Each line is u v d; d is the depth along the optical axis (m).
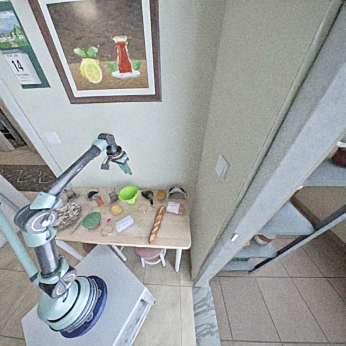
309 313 0.788
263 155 0.235
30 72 0.494
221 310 0.820
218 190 0.450
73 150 0.764
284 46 0.175
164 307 0.838
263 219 0.303
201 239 0.689
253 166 0.252
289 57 0.167
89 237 0.618
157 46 0.441
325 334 0.710
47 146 0.754
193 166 0.798
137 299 0.486
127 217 0.672
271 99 0.202
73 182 0.947
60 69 0.497
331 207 1.225
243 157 0.289
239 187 0.305
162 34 0.436
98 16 0.406
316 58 0.143
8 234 0.412
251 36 0.253
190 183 0.891
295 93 0.170
